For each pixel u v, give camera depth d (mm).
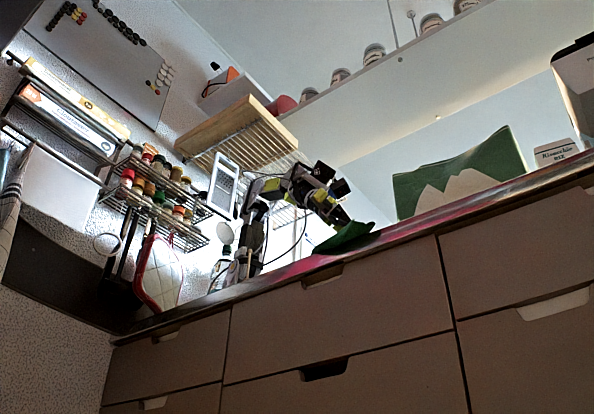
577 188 707
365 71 1575
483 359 660
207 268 1679
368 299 836
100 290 1186
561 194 719
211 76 2181
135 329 1203
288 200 1220
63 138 1340
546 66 1544
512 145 1338
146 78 1777
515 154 1316
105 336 1251
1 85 1245
